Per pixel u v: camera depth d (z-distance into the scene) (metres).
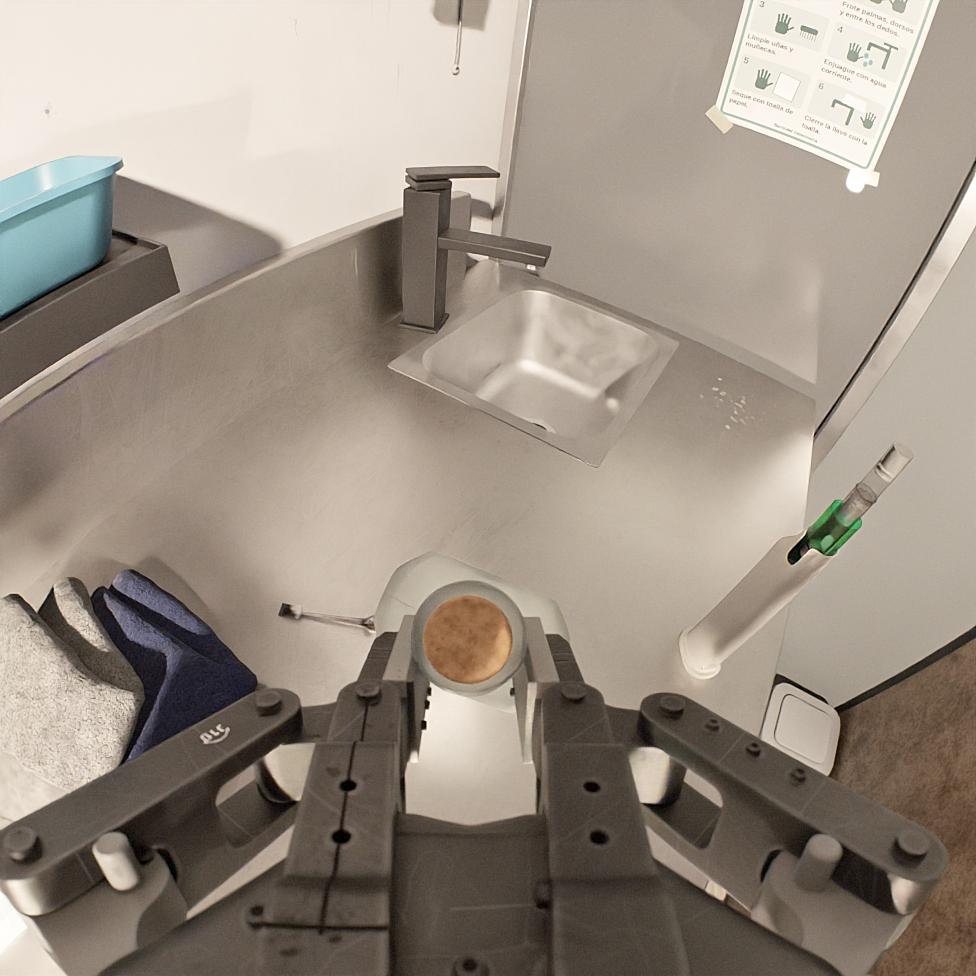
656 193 0.547
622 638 0.330
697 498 0.428
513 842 0.054
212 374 0.378
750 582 0.256
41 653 0.202
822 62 0.338
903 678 0.789
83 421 0.284
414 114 0.435
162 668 0.243
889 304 0.465
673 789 0.079
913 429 0.534
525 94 0.536
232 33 0.234
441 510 0.386
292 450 0.410
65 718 0.183
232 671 0.251
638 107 0.482
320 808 0.050
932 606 0.662
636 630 0.335
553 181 0.607
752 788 0.060
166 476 0.374
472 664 0.094
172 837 0.052
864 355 0.523
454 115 0.484
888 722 0.735
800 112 0.389
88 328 0.175
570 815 0.052
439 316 0.560
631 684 0.307
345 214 0.442
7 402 0.238
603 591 0.354
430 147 0.486
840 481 0.650
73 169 0.181
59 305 0.157
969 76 0.255
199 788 0.057
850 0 0.275
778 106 0.398
